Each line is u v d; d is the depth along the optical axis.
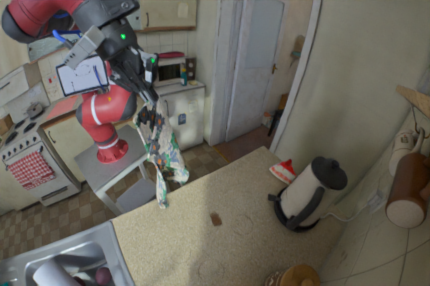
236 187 0.549
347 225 0.417
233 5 1.043
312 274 0.226
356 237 0.295
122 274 0.286
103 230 0.368
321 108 0.758
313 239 0.398
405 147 0.165
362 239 0.257
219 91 1.595
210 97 1.675
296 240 0.400
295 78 0.811
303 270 0.235
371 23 0.341
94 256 0.365
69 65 0.154
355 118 0.609
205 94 1.738
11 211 0.746
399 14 0.192
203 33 1.343
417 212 0.078
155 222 0.421
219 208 0.481
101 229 0.368
